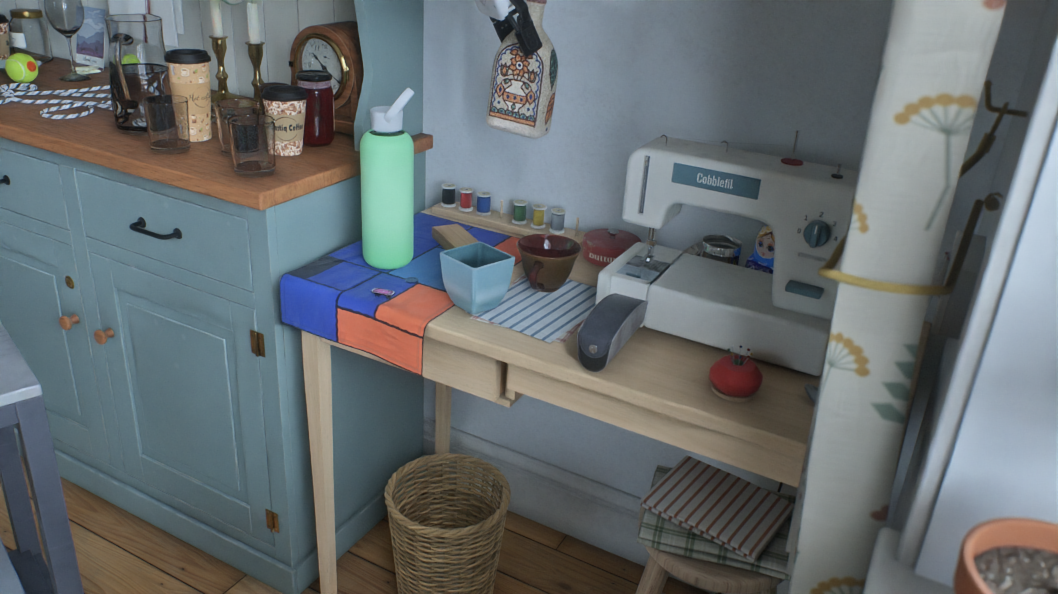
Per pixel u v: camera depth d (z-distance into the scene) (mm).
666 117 1553
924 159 671
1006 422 640
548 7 1591
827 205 1162
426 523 1842
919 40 629
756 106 1469
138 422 1856
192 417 1744
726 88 1483
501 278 1329
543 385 1276
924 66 636
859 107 1390
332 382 1715
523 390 1298
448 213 1739
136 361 1772
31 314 1910
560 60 1615
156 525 1932
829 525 810
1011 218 595
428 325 1308
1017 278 602
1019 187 586
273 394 1586
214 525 1837
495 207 1802
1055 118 563
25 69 1948
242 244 1485
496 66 1313
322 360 1503
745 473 1729
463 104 1753
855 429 783
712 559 1284
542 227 1673
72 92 1920
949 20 612
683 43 1492
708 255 1443
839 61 1380
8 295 1929
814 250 1192
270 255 1464
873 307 752
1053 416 622
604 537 1943
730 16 1438
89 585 1767
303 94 1550
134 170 1511
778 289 1237
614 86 1581
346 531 1878
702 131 1530
